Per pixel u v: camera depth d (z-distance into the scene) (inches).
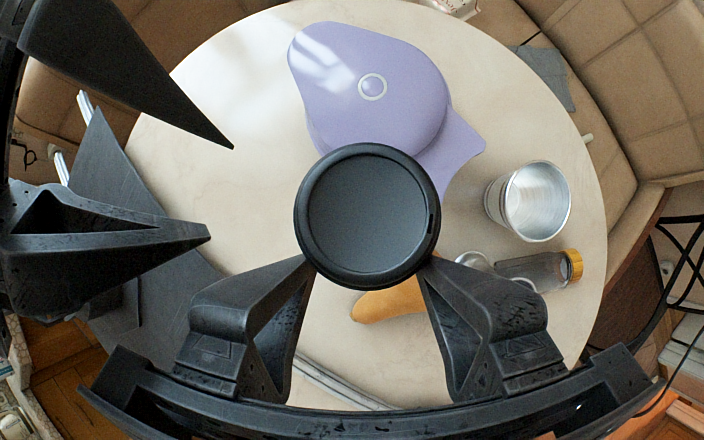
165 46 18.54
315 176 4.50
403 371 11.54
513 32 26.01
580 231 12.77
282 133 12.42
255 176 12.14
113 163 10.59
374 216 4.44
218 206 11.88
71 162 20.06
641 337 13.76
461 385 3.17
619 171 25.24
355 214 4.44
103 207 2.29
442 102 9.19
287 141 12.39
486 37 13.53
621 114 24.03
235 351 2.11
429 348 11.75
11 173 9.03
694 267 18.30
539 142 13.09
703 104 13.62
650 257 24.65
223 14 21.18
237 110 12.40
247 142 12.27
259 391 2.22
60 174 10.27
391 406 10.99
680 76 14.92
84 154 10.41
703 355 25.22
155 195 11.65
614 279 20.59
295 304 4.09
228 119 12.32
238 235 11.81
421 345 11.75
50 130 11.33
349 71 8.90
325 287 11.82
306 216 4.33
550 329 12.12
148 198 10.62
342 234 4.35
